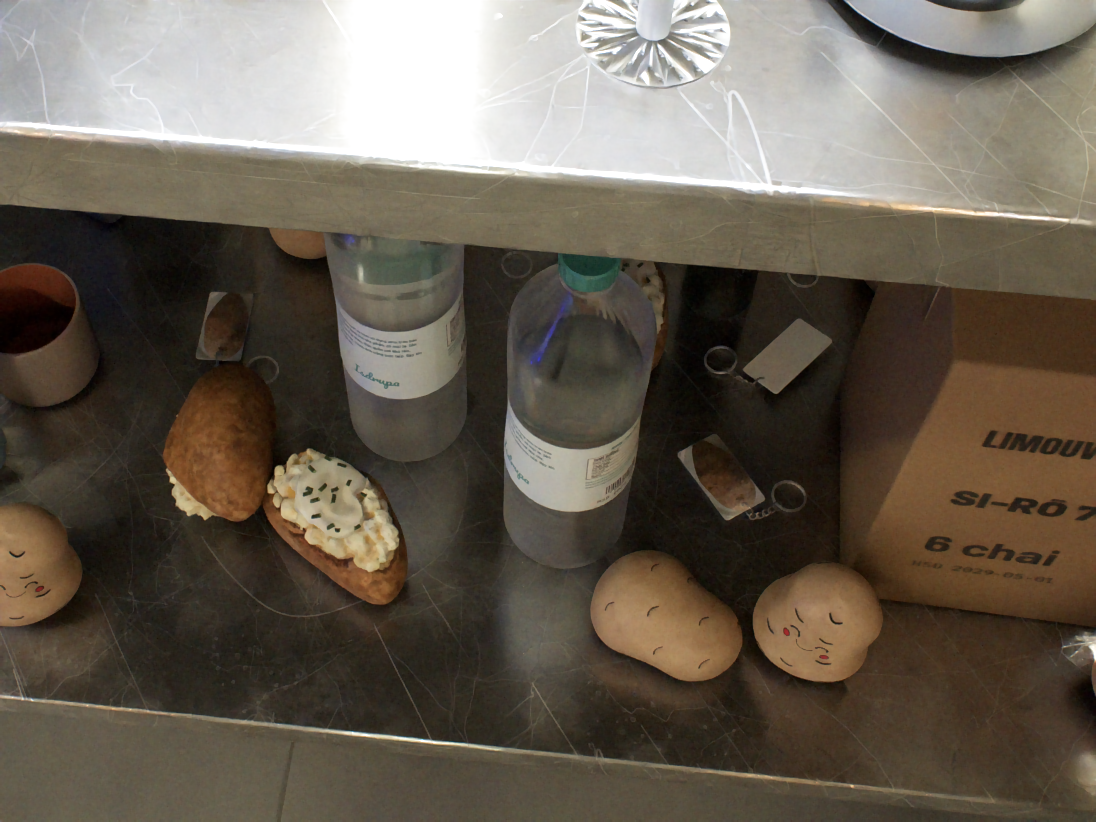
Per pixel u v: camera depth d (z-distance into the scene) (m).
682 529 1.055
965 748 0.968
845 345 1.144
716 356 1.138
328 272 1.180
